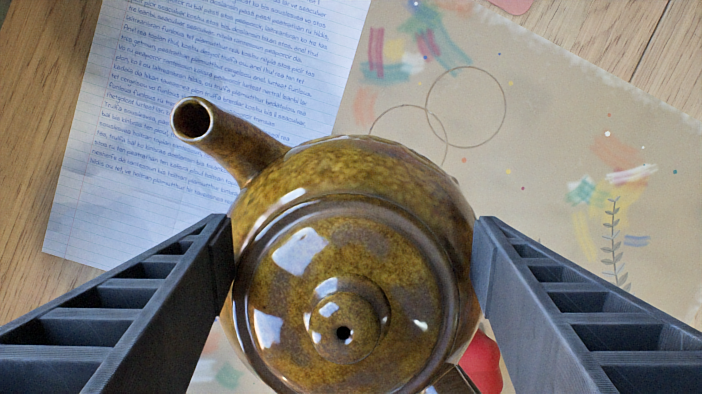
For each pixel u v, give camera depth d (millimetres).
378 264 114
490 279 112
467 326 136
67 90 429
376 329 104
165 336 85
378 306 113
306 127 435
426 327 116
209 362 456
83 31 424
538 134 439
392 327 114
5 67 426
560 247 450
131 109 431
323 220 117
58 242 442
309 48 427
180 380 92
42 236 443
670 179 445
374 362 115
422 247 120
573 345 74
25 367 70
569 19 429
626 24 430
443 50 430
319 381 117
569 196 445
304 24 425
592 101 436
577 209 446
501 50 430
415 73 431
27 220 441
